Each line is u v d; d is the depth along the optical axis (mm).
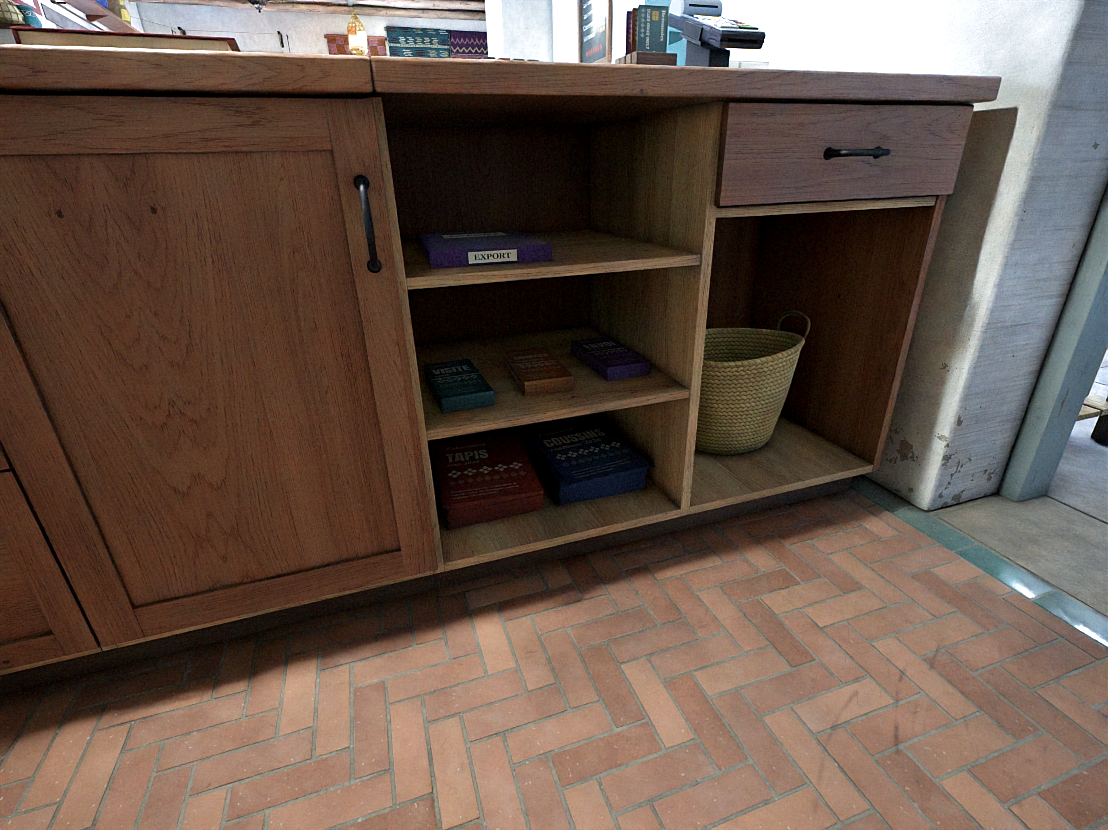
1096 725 832
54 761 821
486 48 8463
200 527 867
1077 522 1293
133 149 660
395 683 931
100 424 767
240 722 871
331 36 7800
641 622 1042
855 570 1161
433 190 1286
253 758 817
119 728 867
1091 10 940
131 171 673
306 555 945
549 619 1055
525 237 1053
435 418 995
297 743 837
